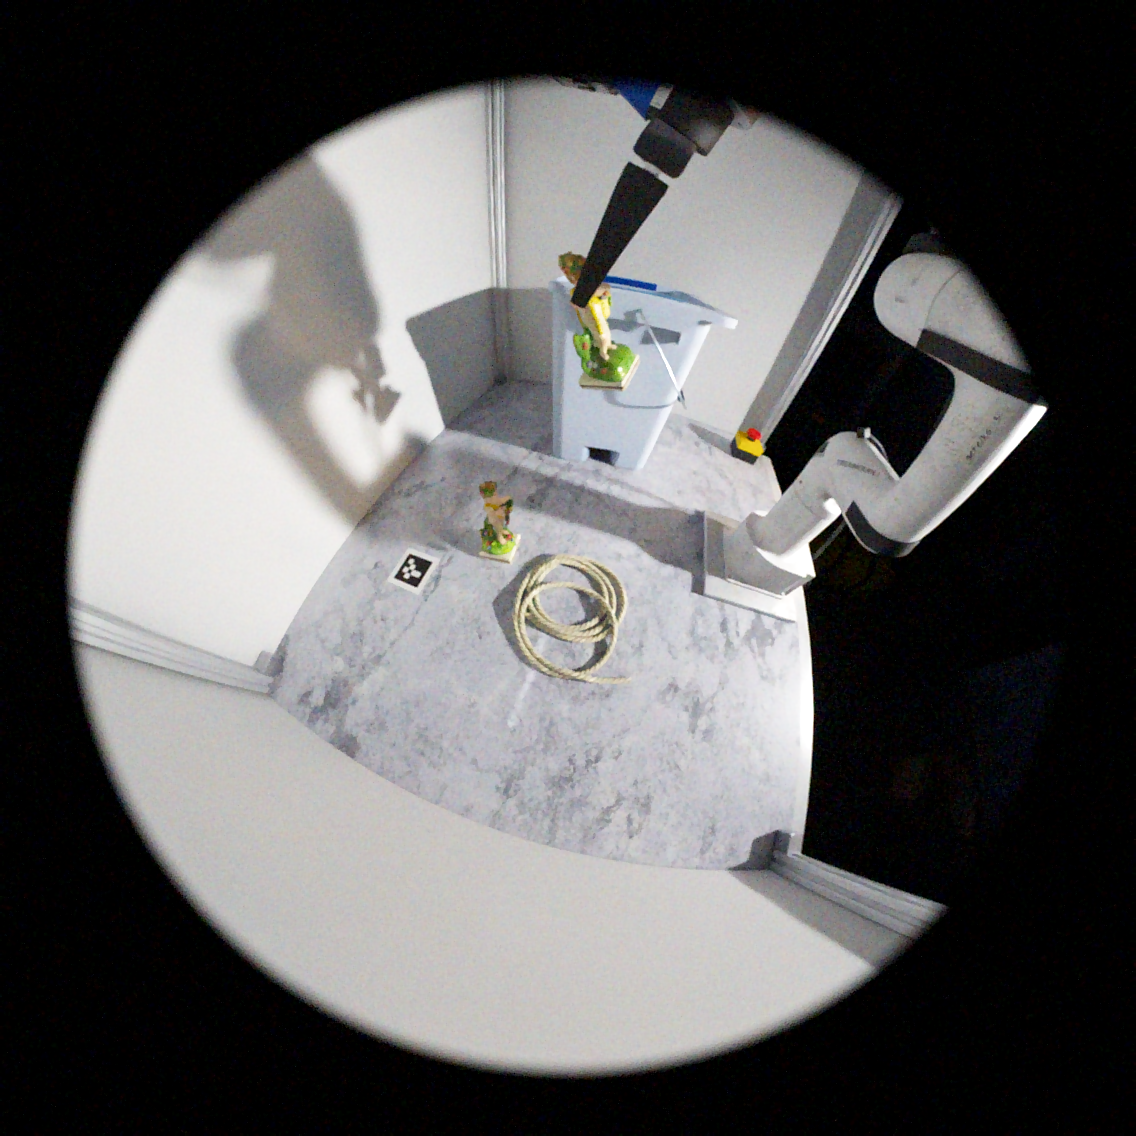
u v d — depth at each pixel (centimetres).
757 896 16.3
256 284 12.8
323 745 25.3
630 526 49.1
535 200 33.5
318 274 18.2
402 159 15.1
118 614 9.8
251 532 24.8
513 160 25.9
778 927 11.0
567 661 36.5
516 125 19.5
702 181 24.2
